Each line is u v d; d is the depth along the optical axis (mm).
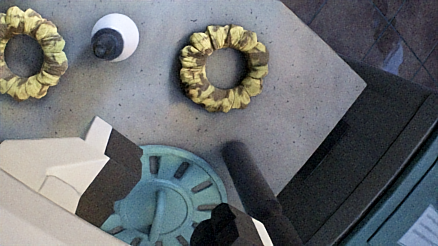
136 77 360
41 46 309
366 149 518
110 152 63
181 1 342
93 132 64
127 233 423
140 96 368
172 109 381
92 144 60
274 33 375
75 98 353
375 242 449
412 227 460
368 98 582
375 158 490
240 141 413
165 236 433
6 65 315
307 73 401
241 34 346
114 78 355
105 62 347
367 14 1207
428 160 422
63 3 316
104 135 67
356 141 549
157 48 354
